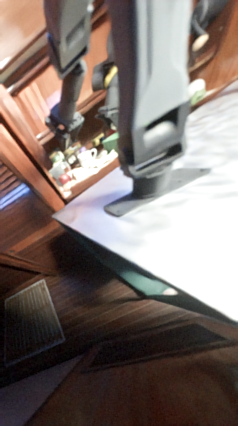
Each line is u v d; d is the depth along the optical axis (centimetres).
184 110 13.2
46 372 68.3
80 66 24.3
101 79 42.1
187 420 17.9
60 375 53.9
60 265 110.9
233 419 16.3
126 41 10.5
